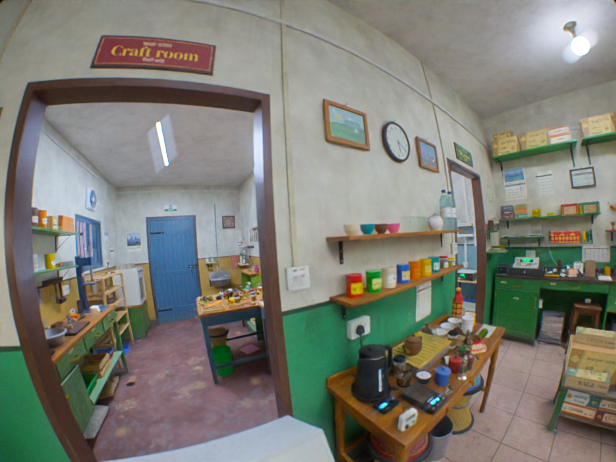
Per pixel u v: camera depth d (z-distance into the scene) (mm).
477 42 1188
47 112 987
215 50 684
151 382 1831
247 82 772
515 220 2282
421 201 1365
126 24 492
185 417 1413
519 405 1086
